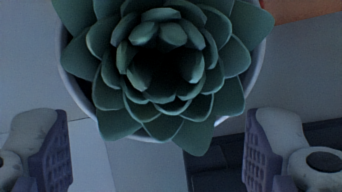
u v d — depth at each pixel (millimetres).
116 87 179
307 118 279
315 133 257
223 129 278
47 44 260
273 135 118
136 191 286
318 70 272
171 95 171
